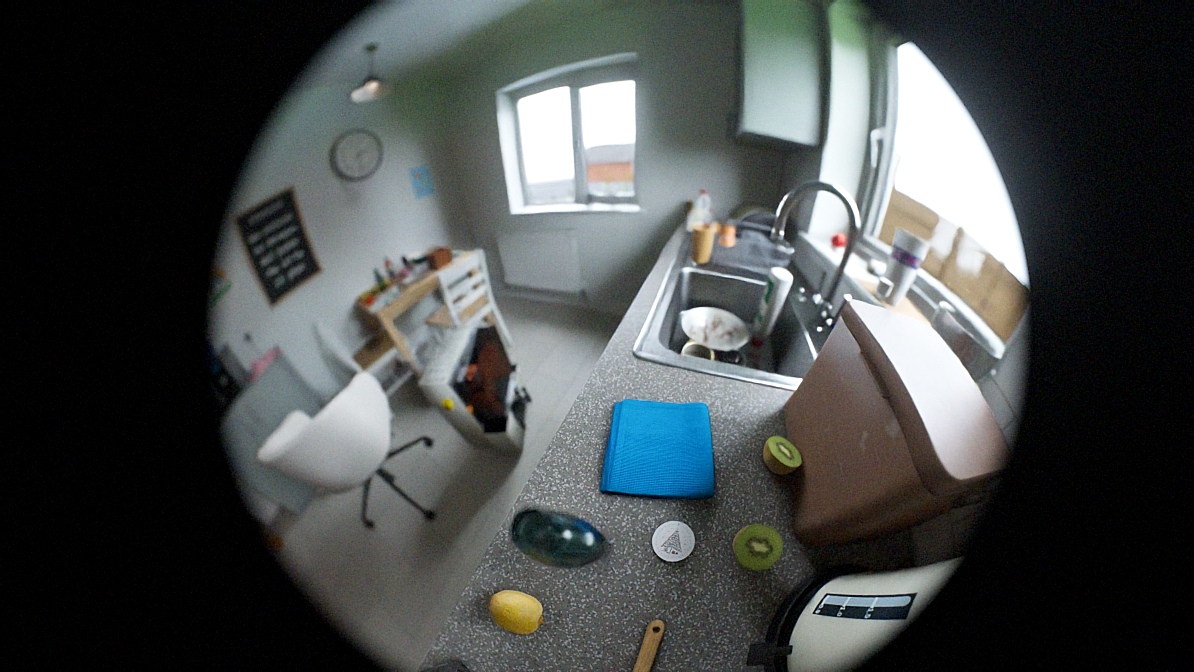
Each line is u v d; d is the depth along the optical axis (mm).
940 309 174
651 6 605
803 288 688
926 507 57
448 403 844
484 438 1089
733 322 769
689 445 296
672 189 1409
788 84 472
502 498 944
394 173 1194
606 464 288
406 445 943
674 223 1551
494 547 194
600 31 795
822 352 255
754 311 779
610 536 217
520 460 1122
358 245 1120
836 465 167
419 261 1516
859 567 108
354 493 735
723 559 183
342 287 1068
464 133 1506
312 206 662
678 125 1129
